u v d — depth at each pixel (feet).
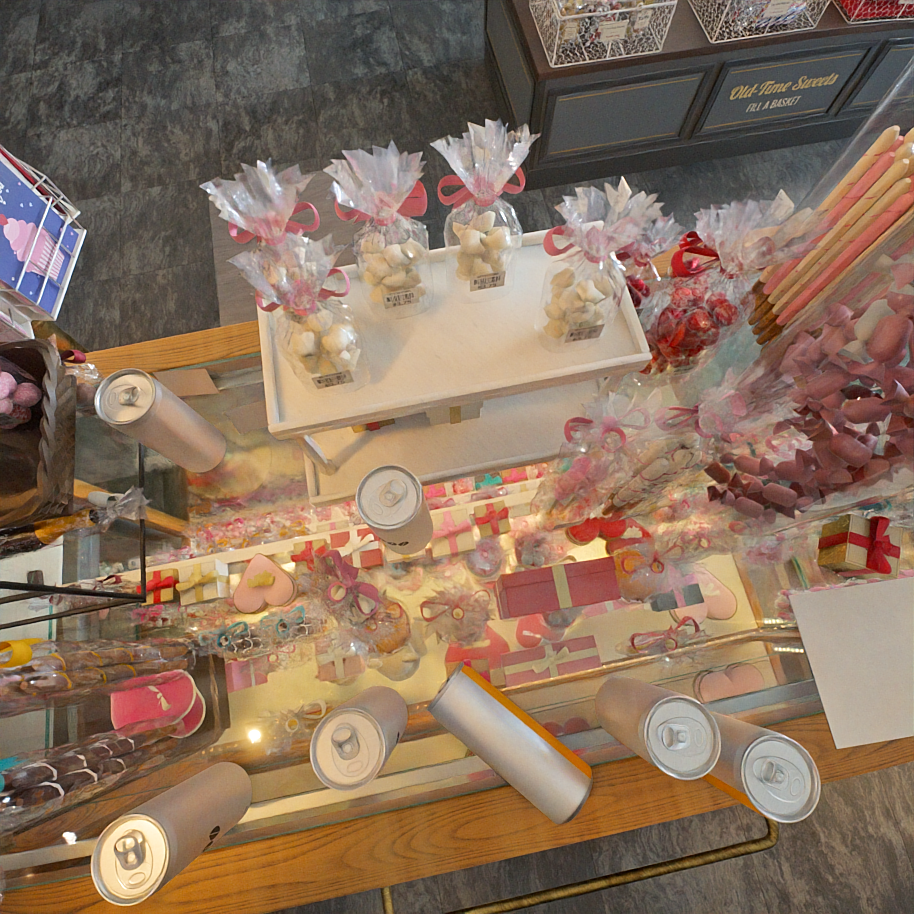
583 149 6.184
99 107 7.255
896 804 4.511
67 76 7.465
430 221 6.515
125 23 7.785
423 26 7.607
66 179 6.866
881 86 6.119
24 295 2.277
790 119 6.337
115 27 7.763
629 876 1.617
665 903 4.336
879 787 4.555
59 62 7.562
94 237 6.562
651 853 4.447
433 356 1.526
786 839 4.454
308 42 7.556
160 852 1.201
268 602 2.805
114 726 2.441
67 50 7.638
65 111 7.249
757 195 6.542
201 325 6.131
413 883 4.419
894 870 4.360
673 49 5.264
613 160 6.418
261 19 7.733
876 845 4.421
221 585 2.819
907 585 1.817
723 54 5.384
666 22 5.388
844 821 4.483
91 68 7.502
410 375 1.509
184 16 7.797
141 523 1.929
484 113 7.053
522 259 1.623
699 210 6.488
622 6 5.358
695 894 4.350
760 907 4.311
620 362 1.467
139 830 1.216
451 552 2.786
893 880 4.337
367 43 7.522
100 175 6.872
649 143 6.275
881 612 1.791
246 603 2.799
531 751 1.526
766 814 1.187
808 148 6.761
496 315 1.564
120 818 1.212
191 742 2.570
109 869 1.193
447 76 7.282
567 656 2.669
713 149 6.557
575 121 5.797
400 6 7.752
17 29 7.833
